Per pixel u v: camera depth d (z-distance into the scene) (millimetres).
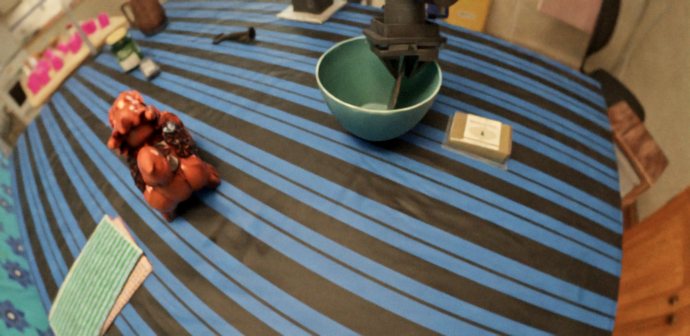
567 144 397
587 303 245
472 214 355
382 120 333
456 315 283
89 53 1085
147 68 663
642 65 959
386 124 342
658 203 718
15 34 1675
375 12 709
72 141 568
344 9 736
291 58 608
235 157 458
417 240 346
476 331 267
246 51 655
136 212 415
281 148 458
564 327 238
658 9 679
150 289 334
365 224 368
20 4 1555
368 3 1610
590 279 263
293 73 573
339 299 314
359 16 701
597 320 225
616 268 257
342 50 423
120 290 322
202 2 965
